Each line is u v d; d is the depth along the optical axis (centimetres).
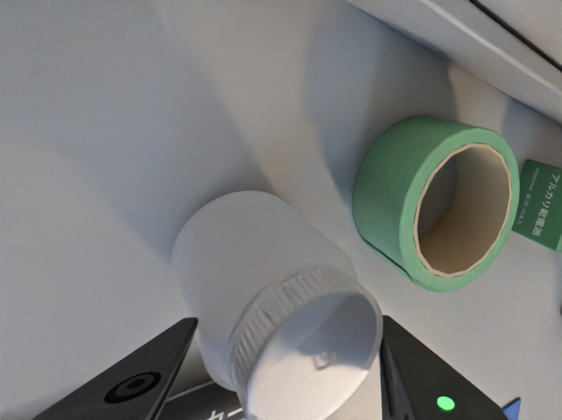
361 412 27.0
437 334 30.8
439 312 30.5
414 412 10.7
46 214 15.5
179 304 18.5
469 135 22.0
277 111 19.7
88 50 15.2
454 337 32.2
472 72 27.2
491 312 35.1
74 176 15.6
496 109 30.7
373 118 23.4
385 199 20.8
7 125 14.7
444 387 11.8
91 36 15.2
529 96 28.9
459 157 28.2
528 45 24.0
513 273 36.3
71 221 15.9
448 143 21.0
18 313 15.9
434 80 25.9
